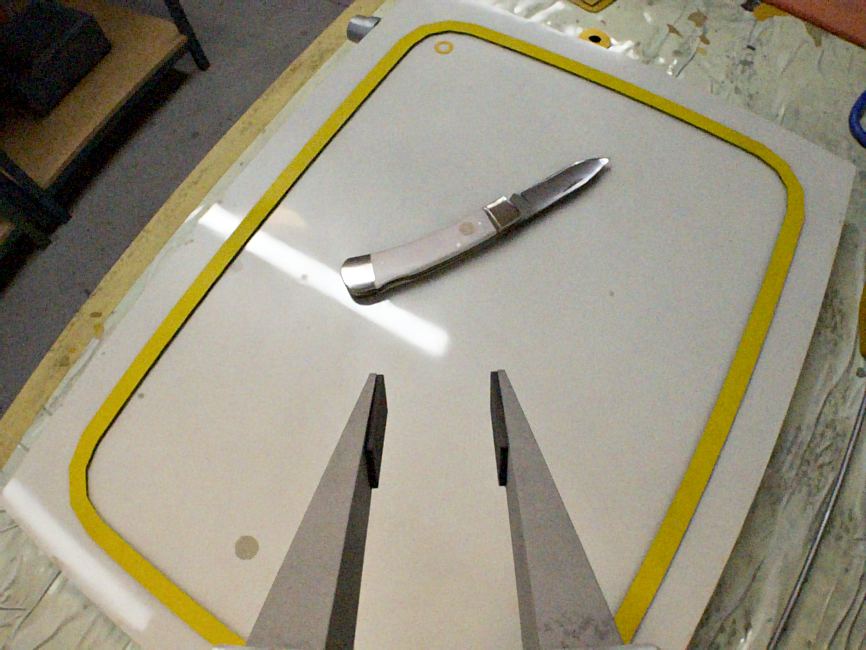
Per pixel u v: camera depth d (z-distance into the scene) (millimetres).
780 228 264
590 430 234
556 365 246
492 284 263
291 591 95
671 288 256
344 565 104
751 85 352
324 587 95
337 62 379
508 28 327
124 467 241
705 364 241
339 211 283
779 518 249
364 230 278
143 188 1456
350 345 256
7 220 1274
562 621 86
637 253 264
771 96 348
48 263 1390
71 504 233
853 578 234
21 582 259
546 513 109
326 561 101
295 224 282
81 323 315
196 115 1543
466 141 295
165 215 340
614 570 212
